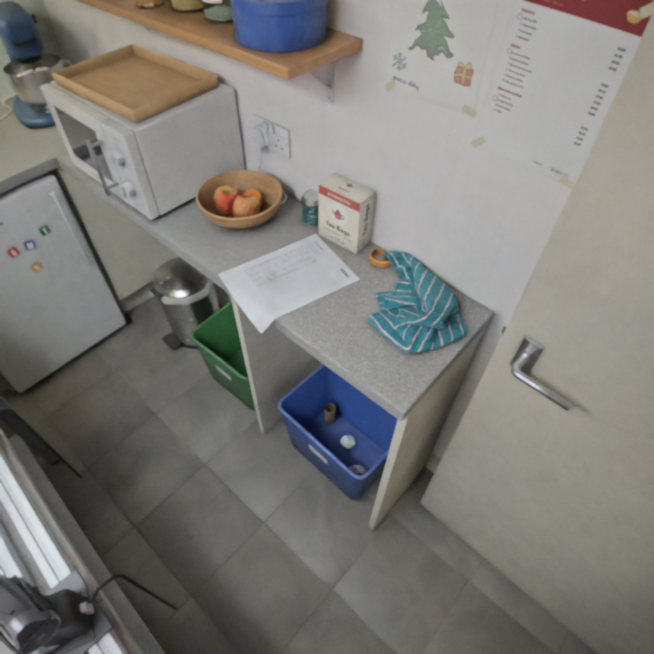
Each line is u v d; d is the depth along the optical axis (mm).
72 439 1856
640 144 565
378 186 1132
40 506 915
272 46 850
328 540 1623
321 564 1572
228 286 1147
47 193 1587
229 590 1516
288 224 1306
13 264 1626
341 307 1106
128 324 2250
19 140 1614
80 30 1684
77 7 1601
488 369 1014
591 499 1009
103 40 1613
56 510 1445
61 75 1278
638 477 874
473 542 1564
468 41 782
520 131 814
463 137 899
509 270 1010
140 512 1675
